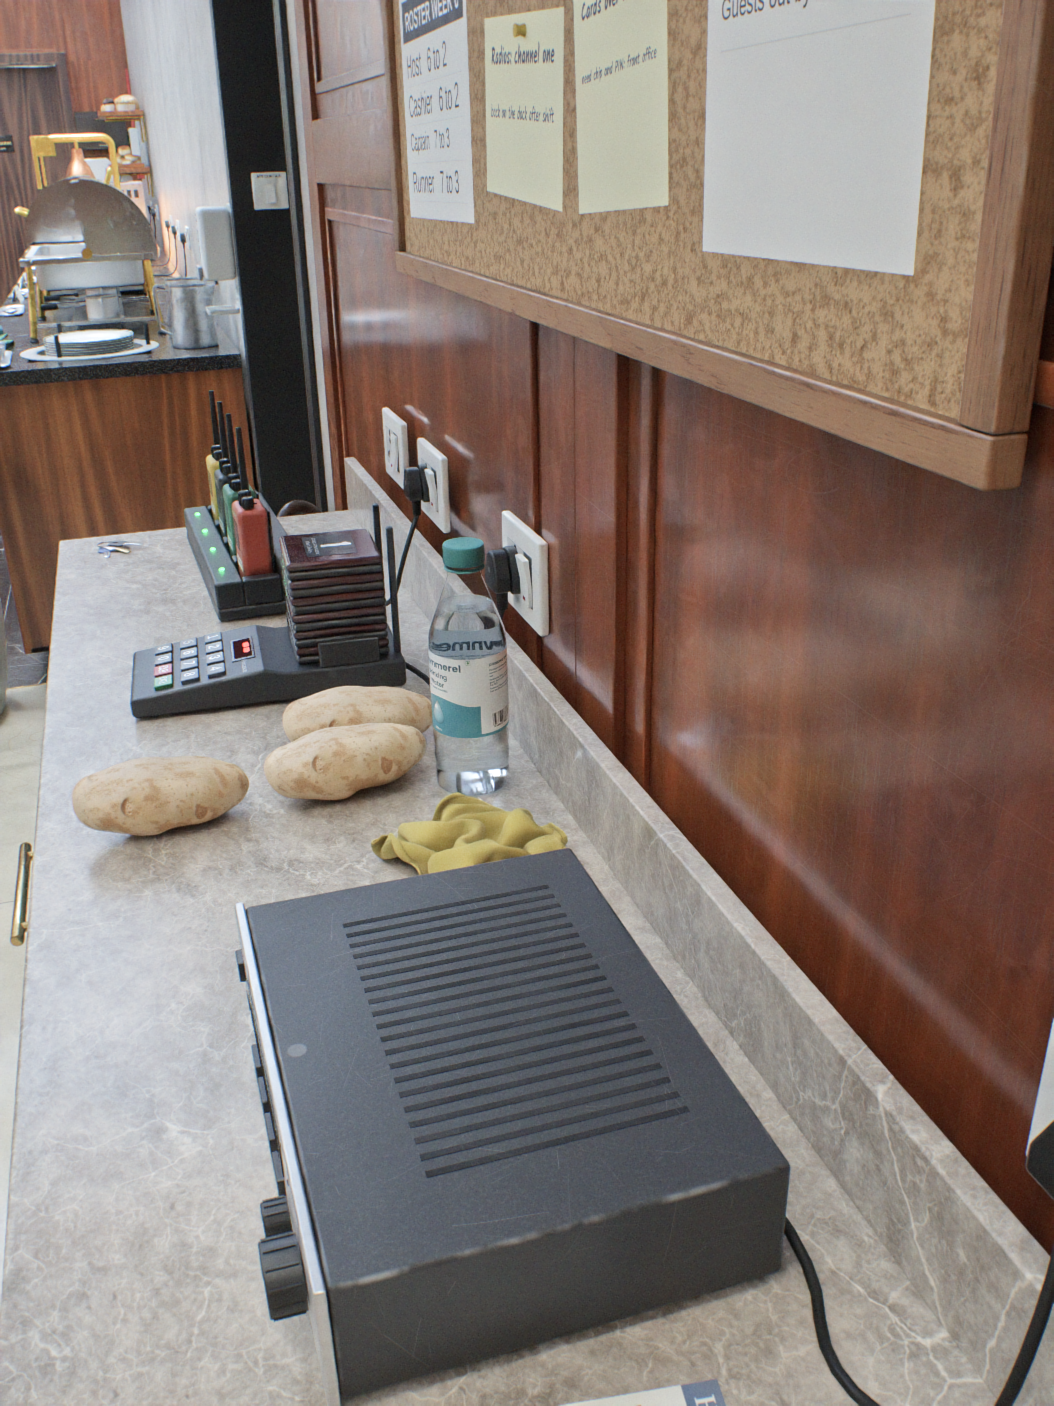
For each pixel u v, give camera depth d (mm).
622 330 784
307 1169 563
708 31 634
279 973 699
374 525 1292
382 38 1404
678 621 840
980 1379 541
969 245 467
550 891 770
